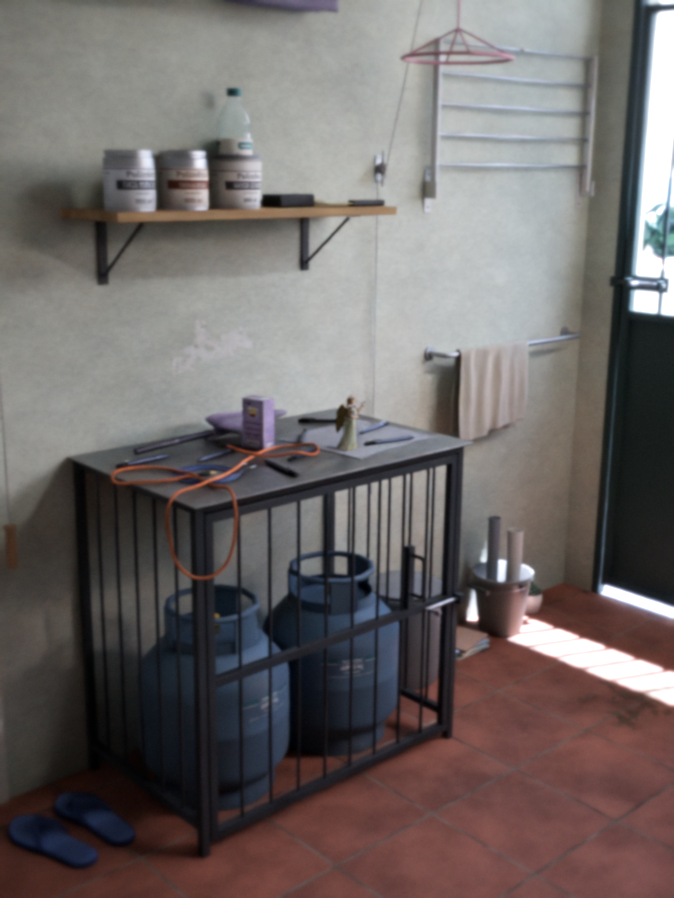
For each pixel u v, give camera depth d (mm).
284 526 3020
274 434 2752
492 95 3247
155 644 2615
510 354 3414
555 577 3956
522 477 3708
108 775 2702
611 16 3487
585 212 3659
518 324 3536
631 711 3049
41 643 2574
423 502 3391
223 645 2499
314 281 2923
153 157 2526
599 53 3540
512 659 3365
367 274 3047
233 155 2430
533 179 3447
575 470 3875
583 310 3743
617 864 2379
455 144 3182
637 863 2383
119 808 2564
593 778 2713
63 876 2318
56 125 2353
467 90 3173
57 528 2544
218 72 2599
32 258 2374
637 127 3481
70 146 2384
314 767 2748
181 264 2632
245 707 2476
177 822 2512
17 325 2381
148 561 2735
